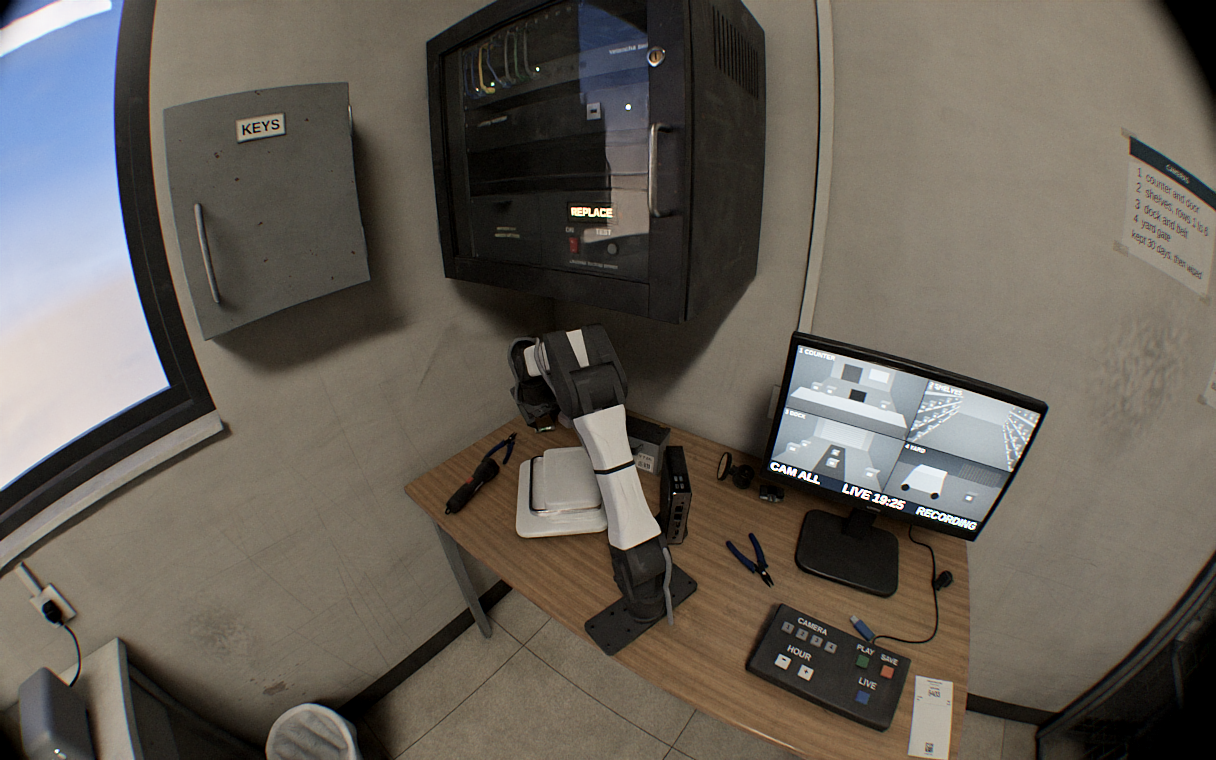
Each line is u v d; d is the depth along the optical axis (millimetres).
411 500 908
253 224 408
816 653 438
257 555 587
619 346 1061
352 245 547
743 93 492
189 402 491
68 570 221
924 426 465
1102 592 306
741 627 529
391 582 900
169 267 399
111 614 288
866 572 562
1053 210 318
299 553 671
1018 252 395
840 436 558
